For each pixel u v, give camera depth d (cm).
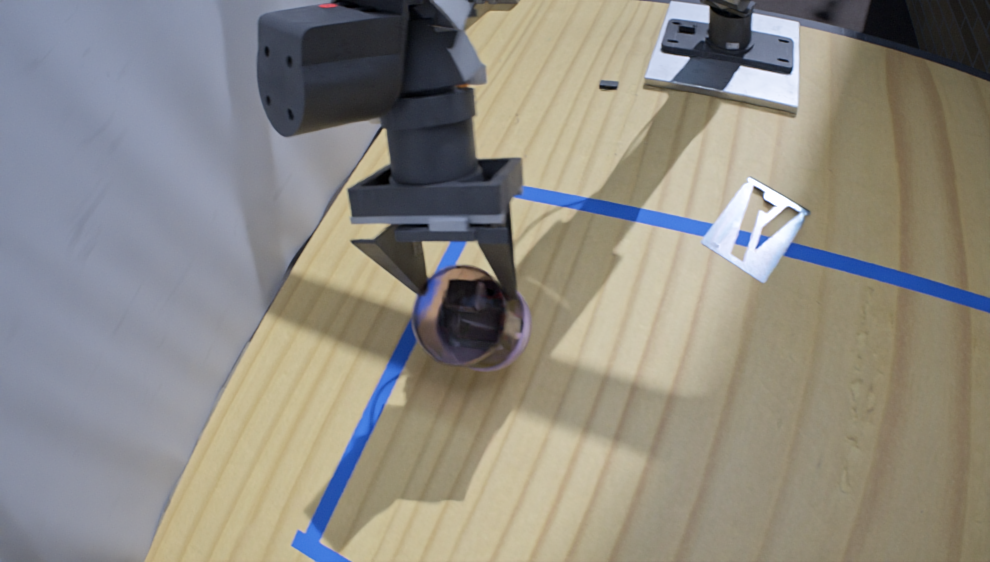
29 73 29.0
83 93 34.2
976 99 51.7
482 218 31.2
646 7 75.0
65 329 37.7
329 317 59.0
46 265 34.9
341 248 63.8
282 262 63.5
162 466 50.4
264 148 55.7
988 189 45.2
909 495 34.3
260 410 55.0
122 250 42.3
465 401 50.1
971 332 38.9
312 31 22.1
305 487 49.2
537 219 58.8
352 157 69.8
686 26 65.6
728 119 59.7
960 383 37.1
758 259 49.5
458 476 46.5
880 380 40.2
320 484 49.0
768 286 48.1
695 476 41.3
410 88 29.2
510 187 32.8
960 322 39.8
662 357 47.5
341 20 23.2
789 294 47.0
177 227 47.6
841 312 44.6
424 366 53.0
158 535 49.6
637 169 59.0
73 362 38.8
